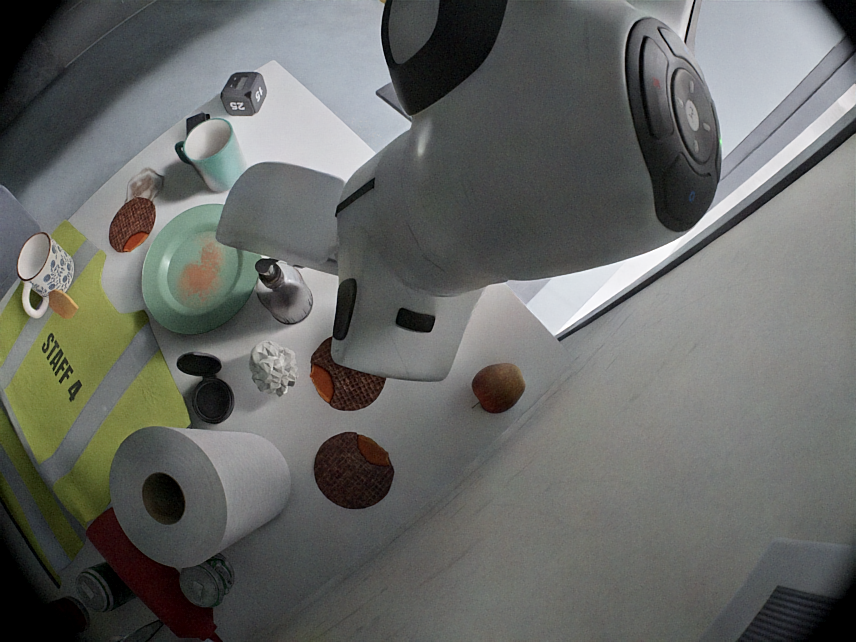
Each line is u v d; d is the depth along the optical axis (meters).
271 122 0.653
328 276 0.593
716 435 0.171
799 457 0.107
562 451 0.349
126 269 0.564
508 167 0.128
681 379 0.264
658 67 0.097
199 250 0.579
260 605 0.464
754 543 0.096
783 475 0.108
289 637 0.383
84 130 1.424
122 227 0.575
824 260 0.184
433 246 0.182
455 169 0.144
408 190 0.176
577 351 0.741
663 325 0.411
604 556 0.164
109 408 0.506
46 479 0.434
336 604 0.405
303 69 1.574
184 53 1.574
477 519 0.358
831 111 2.109
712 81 1.059
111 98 1.481
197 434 0.336
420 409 0.559
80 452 0.479
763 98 0.937
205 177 0.563
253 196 0.235
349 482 0.522
